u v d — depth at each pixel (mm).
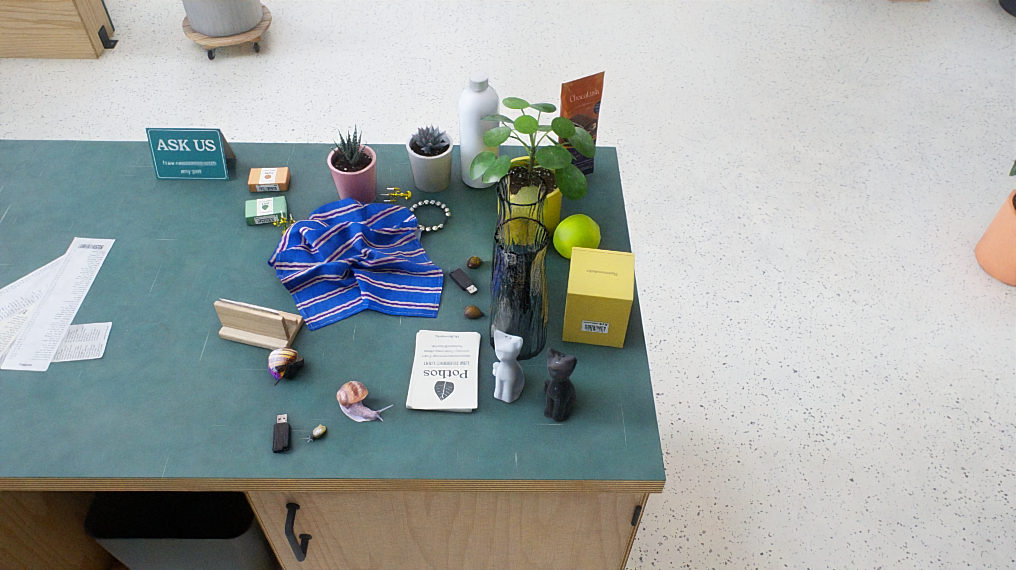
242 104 2949
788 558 1822
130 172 1322
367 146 1251
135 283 1158
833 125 2920
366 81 3061
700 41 3290
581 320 1059
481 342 1095
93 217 1248
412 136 1251
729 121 2927
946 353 2224
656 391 2123
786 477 1959
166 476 953
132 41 3221
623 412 1023
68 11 2975
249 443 985
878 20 3423
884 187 2693
